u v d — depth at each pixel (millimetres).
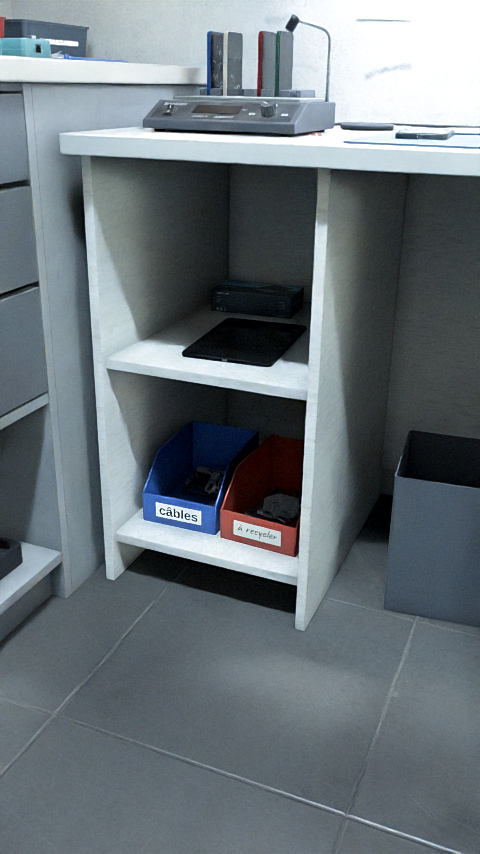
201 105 1236
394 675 1289
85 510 1476
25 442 1366
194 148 1107
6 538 1391
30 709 1207
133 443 1499
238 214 1723
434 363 1674
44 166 1198
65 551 1435
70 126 1241
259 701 1230
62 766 1107
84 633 1374
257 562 1405
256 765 1114
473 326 1615
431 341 1659
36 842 996
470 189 1524
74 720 1187
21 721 1184
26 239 1188
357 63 1547
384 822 1031
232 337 1453
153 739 1155
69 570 1459
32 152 1167
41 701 1222
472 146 1007
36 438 1353
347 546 1605
